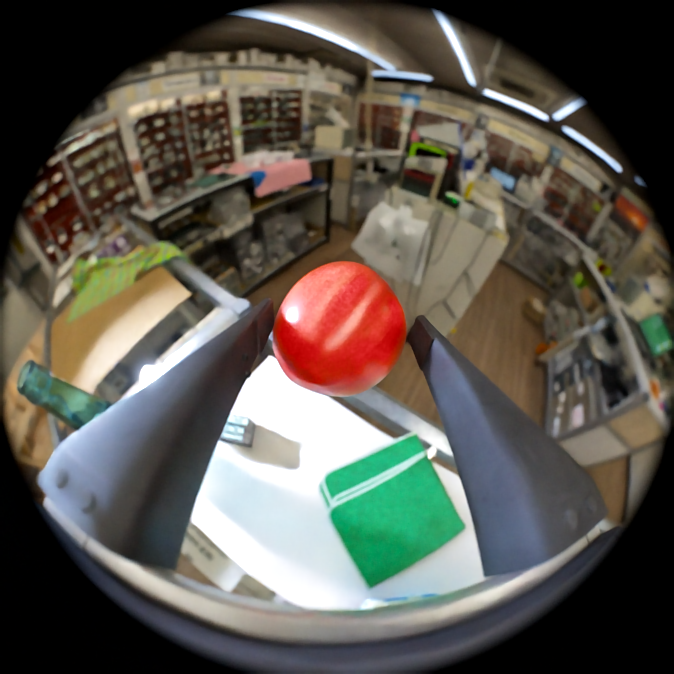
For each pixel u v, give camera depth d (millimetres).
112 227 712
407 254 1010
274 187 1193
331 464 266
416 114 3010
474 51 634
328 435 289
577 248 2623
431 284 1158
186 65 699
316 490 244
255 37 770
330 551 196
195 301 1221
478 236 814
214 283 452
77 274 377
